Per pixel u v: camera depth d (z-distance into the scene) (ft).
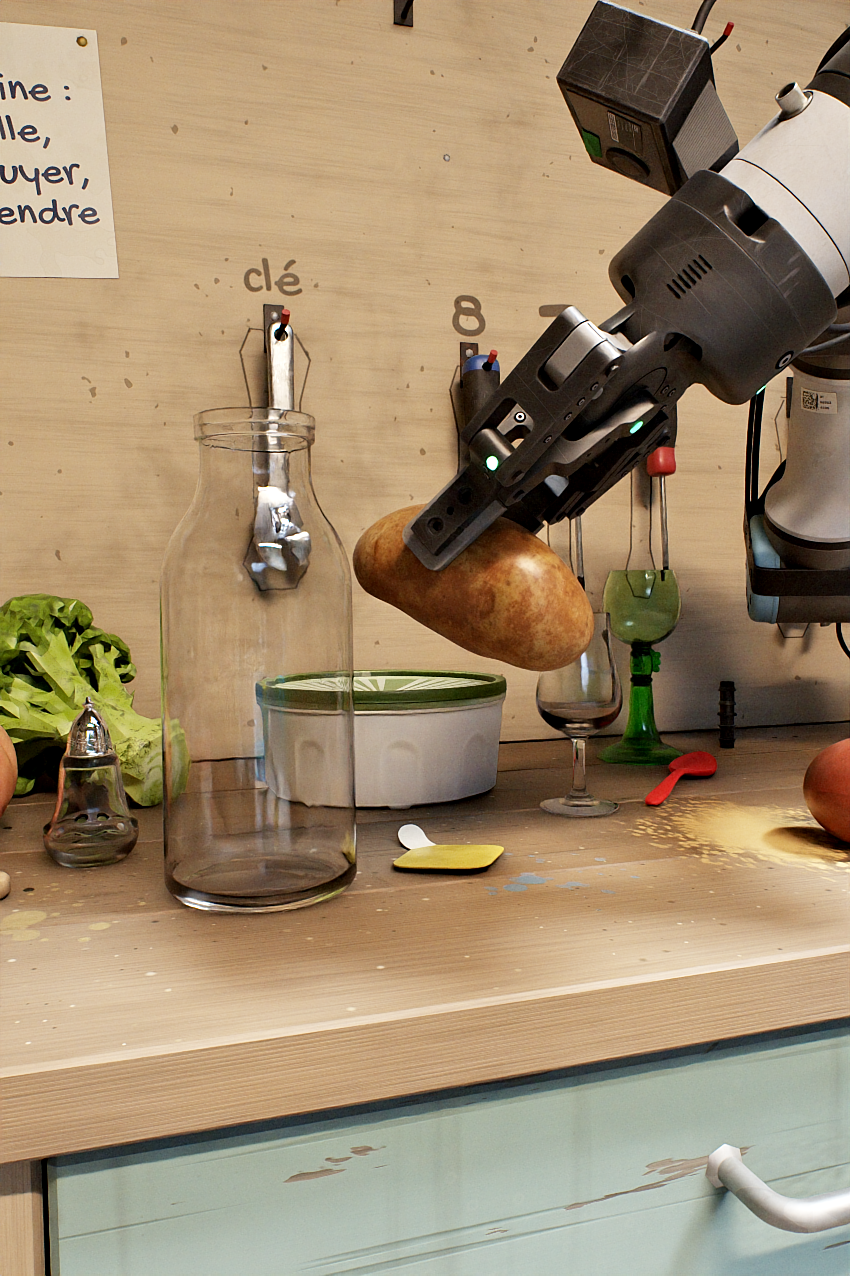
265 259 2.700
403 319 2.829
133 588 2.625
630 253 1.128
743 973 1.186
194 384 2.655
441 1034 1.066
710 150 1.145
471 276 2.889
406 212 2.820
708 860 1.641
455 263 2.872
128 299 2.593
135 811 2.067
